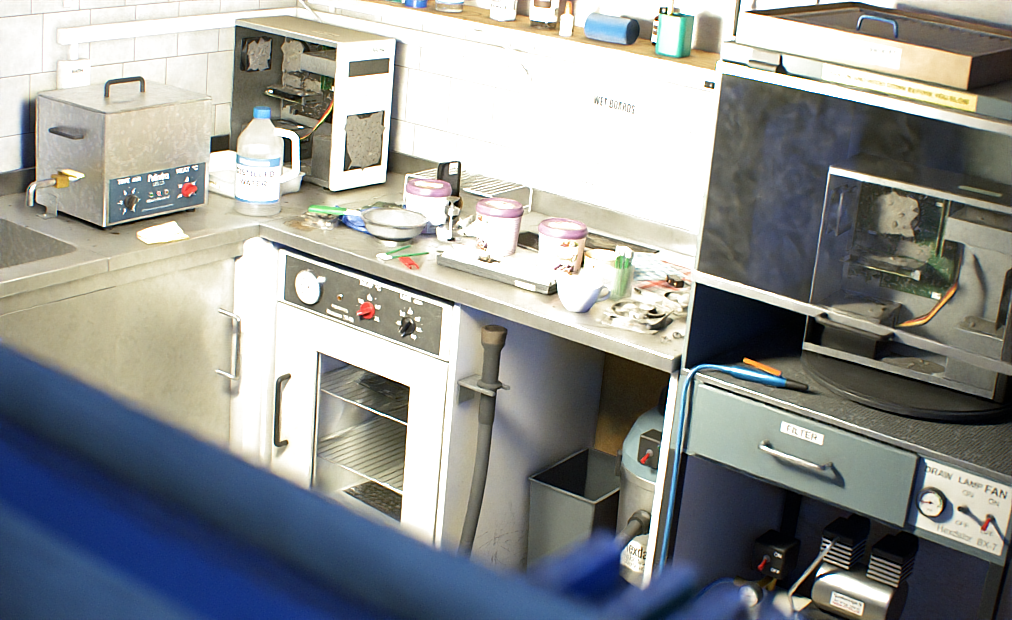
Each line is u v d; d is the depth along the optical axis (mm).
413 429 3634
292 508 748
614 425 4045
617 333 3210
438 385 3557
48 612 906
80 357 3431
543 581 761
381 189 4157
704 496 3390
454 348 3489
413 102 4258
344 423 4112
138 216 3630
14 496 797
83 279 3377
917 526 2864
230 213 3811
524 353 3712
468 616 691
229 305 3809
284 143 4266
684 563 3401
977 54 2749
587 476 4070
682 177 3785
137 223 3661
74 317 3387
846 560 3242
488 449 3547
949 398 3011
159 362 3667
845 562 3241
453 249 3681
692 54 3611
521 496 3874
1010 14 3207
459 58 4129
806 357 3172
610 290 3340
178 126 3656
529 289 3424
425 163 4268
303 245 3674
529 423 3813
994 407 2985
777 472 3012
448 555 691
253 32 4251
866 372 3114
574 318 3277
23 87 3759
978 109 2629
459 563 688
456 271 3518
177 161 3684
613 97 3858
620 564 808
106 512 748
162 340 3657
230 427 3927
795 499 3734
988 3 3232
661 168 3816
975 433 2915
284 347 3847
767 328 3382
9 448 795
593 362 3981
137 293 3553
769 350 3270
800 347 3306
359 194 4088
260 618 691
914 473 2831
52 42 3793
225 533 784
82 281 3377
